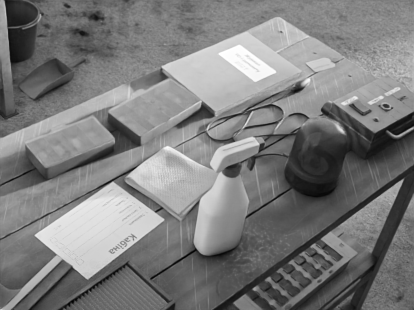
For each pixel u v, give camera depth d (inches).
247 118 66.97
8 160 59.74
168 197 58.28
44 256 52.93
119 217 56.48
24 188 57.64
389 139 65.70
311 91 71.47
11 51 117.19
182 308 51.02
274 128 66.45
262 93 70.20
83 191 58.13
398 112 65.06
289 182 61.15
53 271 51.72
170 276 52.95
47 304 49.95
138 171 59.55
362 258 83.10
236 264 54.47
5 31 99.36
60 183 58.49
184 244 55.28
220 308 52.19
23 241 53.72
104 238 54.76
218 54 73.19
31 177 58.61
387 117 64.34
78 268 52.43
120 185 59.07
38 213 55.90
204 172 60.88
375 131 62.69
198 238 53.83
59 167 58.54
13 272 51.58
